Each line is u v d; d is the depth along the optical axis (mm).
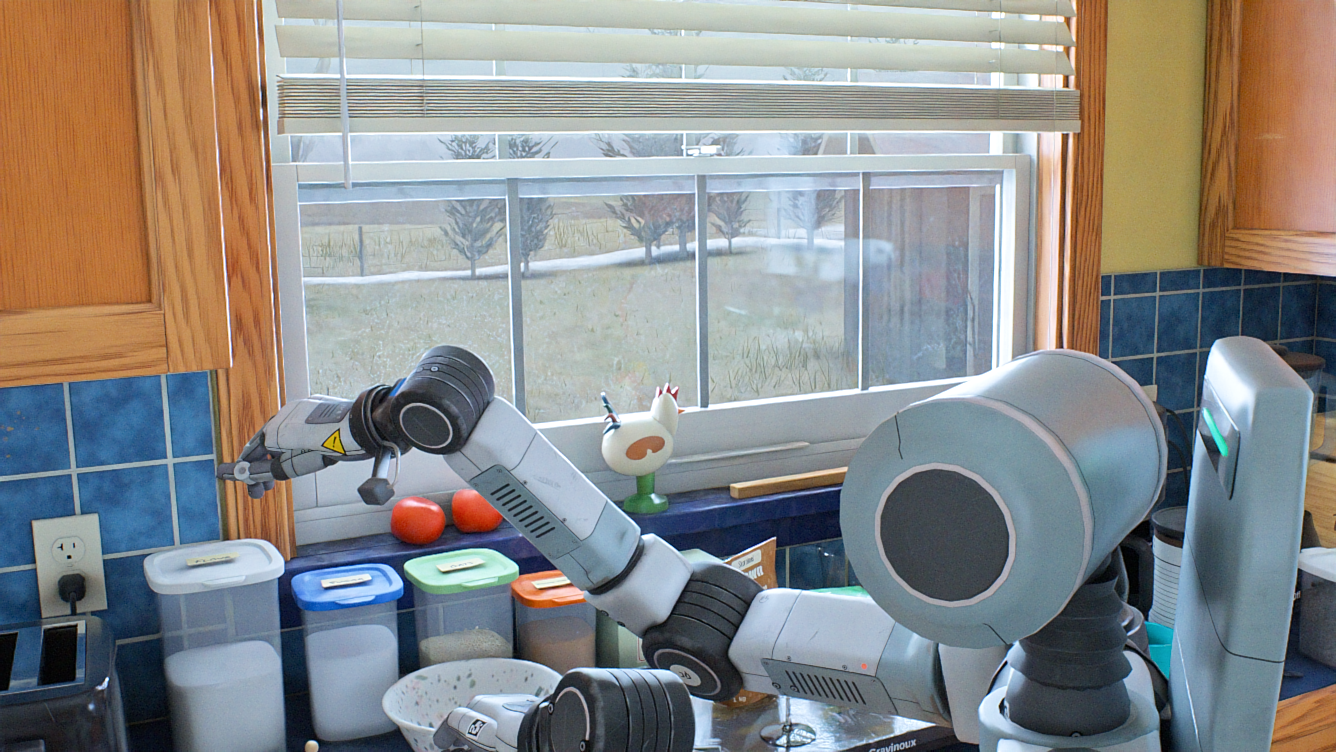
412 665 1630
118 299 1139
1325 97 1926
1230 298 2207
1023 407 656
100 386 1421
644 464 1717
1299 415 585
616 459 1710
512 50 1555
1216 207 2119
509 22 1541
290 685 1563
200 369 1170
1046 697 716
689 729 767
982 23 1876
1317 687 1530
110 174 1122
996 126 1875
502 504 1089
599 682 754
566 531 1088
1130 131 2062
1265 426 588
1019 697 731
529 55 1561
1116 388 763
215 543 1441
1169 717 778
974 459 628
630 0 1633
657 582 1113
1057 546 621
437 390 1033
